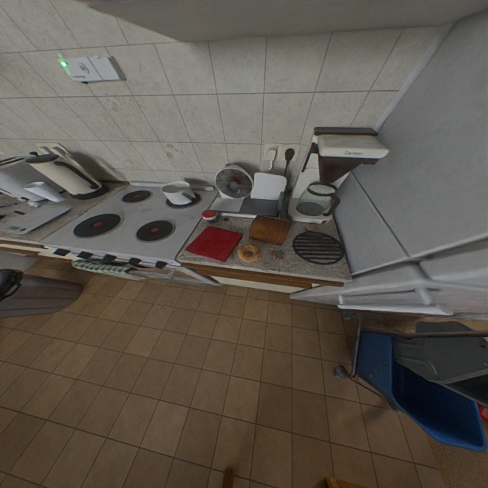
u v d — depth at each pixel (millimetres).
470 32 237
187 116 476
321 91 379
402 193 309
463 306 398
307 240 508
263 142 519
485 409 753
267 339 975
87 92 453
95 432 725
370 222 390
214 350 940
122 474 645
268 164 597
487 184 189
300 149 524
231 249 468
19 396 815
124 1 173
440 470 638
